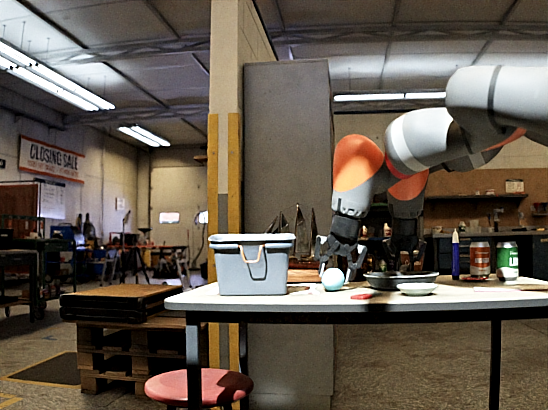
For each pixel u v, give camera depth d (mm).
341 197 1255
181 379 1433
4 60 6049
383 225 5616
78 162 11421
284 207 2523
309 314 1117
